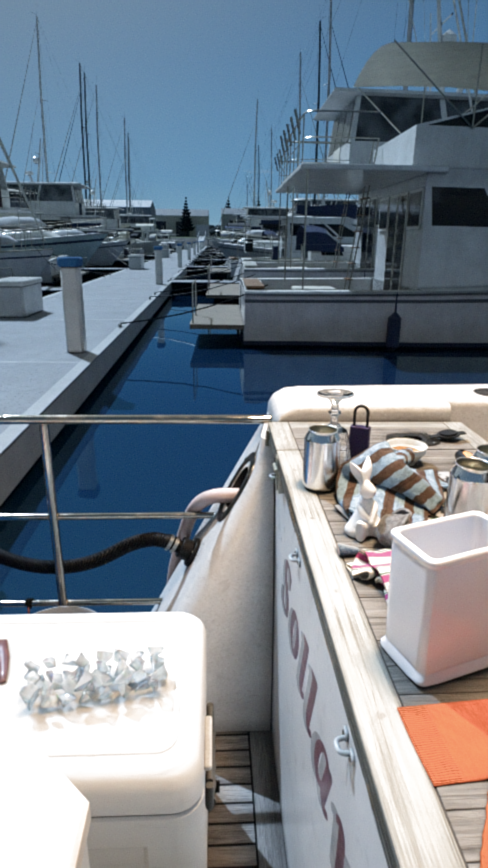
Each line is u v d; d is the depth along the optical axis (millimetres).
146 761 885
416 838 439
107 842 897
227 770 1429
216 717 1530
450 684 596
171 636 1165
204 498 1596
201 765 910
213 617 1465
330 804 749
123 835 894
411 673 598
